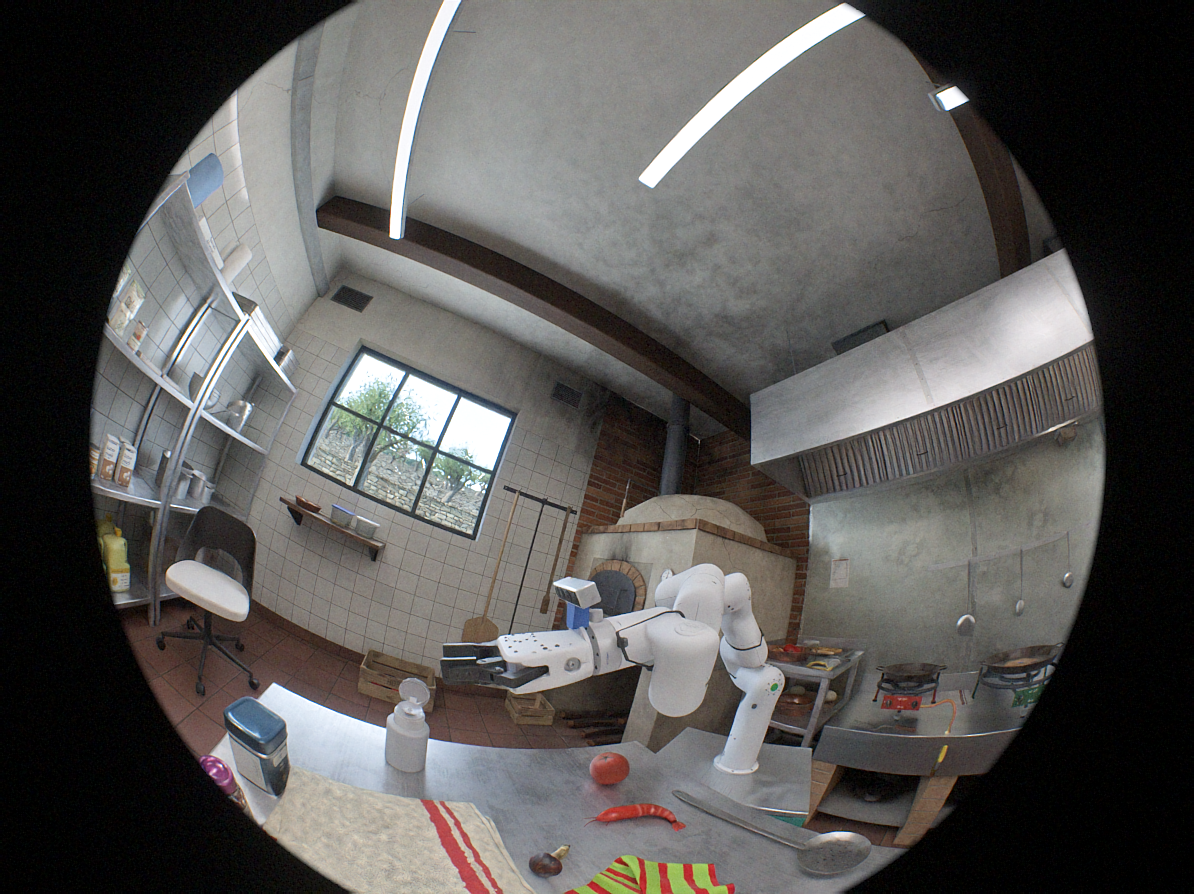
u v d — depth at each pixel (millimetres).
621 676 2162
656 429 3285
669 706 278
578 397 2882
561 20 360
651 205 1316
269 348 1104
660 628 329
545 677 265
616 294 1985
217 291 489
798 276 1418
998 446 685
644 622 357
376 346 2055
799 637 1617
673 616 357
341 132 719
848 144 581
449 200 1391
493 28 364
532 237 1648
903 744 348
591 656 304
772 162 871
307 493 1529
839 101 402
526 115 883
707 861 97
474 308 2351
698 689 276
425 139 955
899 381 938
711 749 547
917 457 1228
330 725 189
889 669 828
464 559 2042
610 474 2856
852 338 1603
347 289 1926
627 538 1969
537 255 1781
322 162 816
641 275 1789
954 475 1020
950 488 1029
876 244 971
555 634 338
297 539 1405
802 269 1363
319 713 196
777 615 1702
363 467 1907
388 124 791
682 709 274
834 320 1578
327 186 1036
